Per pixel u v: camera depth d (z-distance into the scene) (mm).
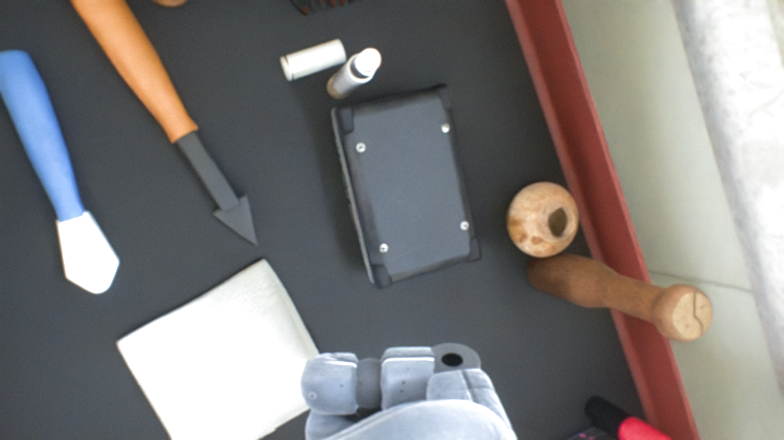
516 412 416
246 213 341
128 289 338
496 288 402
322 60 342
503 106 390
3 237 318
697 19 311
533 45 388
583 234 416
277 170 354
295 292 365
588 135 374
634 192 453
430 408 117
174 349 335
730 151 329
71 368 334
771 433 422
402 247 338
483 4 379
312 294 368
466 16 376
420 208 337
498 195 395
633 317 417
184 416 334
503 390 411
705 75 324
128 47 306
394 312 383
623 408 440
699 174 381
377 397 167
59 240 326
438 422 114
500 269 401
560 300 416
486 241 396
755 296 373
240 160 348
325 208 364
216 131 343
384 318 382
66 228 316
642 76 391
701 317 277
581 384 428
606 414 406
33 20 312
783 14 287
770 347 379
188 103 337
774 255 331
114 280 336
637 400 443
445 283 391
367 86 364
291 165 356
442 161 337
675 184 406
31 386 330
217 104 341
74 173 325
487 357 405
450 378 161
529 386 416
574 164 404
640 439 371
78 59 320
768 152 311
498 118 389
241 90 344
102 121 326
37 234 323
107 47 307
